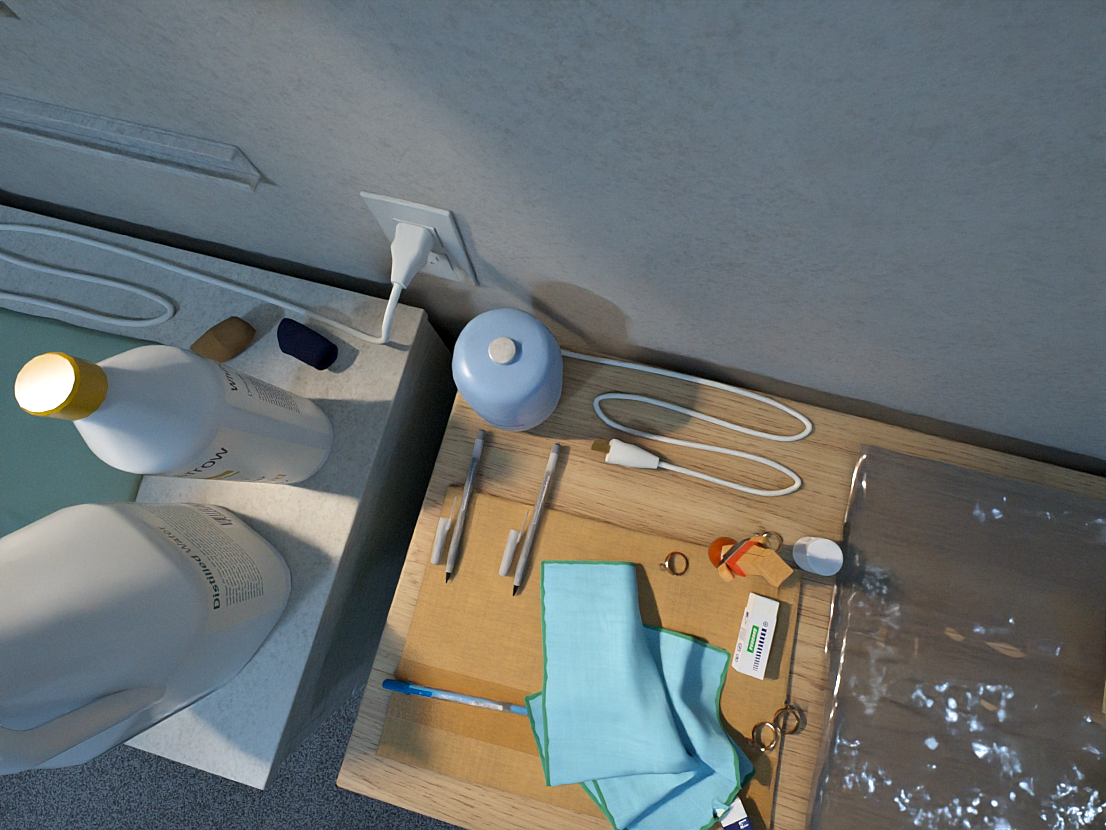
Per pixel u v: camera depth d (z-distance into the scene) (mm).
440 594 435
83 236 521
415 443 594
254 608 390
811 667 419
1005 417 434
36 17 262
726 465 454
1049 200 206
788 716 413
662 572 434
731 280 334
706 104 205
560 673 413
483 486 457
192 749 421
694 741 383
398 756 411
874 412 509
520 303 476
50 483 464
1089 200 201
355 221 398
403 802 408
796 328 376
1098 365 316
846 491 447
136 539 332
